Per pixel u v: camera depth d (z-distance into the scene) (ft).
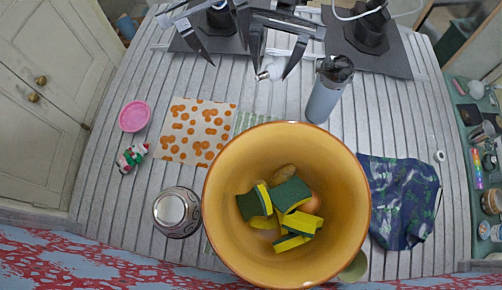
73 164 2.459
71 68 2.267
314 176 1.821
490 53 2.751
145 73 2.713
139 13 7.327
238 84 2.555
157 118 2.422
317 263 1.222
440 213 1.958
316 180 1.825
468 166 2.417
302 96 2.485
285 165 1.916
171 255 1.910
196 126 2.371
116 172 2.204
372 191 2.077
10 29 1.290
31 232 1.294
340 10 2.940
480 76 3.223
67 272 0.869
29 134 1.759
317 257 1.324
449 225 1.901
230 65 2.660
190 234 1.967
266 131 1.427
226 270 1.863
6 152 1.475
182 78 2.610
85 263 1.125
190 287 1.241
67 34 2.074
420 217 1.930
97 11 2.531
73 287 0.732
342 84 1.669
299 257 1.551
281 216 1.720
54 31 1.865
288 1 0.874
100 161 2.250
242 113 2.404
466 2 2.488
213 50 2.648
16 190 1.575
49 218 1.650
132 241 1.950
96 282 0.893
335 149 1.383
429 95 2.497
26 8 1.394
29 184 1.757
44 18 1.674
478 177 2.262
